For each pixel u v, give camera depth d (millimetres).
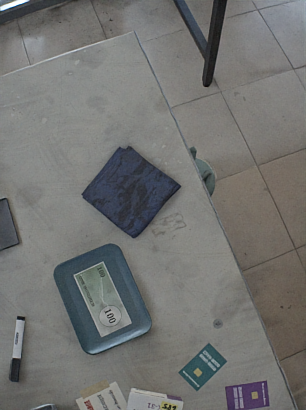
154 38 2276
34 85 1103
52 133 1062
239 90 2174
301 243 1941
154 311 936
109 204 997
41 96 1093
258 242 1946
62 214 1001
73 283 951
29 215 1001
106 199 1000
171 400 801
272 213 1984
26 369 899
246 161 2060
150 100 1085
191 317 931
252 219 1977
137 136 1056
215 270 960
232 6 2337
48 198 1013
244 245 1943
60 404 877
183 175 1026
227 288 948
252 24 2299
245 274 1904
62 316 934
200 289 948
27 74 1114
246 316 930
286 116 2129
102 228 991
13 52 2261
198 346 912
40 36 2289
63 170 1033
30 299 945
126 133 1059
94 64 1119
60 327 927
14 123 1071
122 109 1078
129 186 1008
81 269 960
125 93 1092
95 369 900
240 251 1935
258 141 2090
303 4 2348
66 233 988
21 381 892
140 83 1100
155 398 803
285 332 1826
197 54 2239
